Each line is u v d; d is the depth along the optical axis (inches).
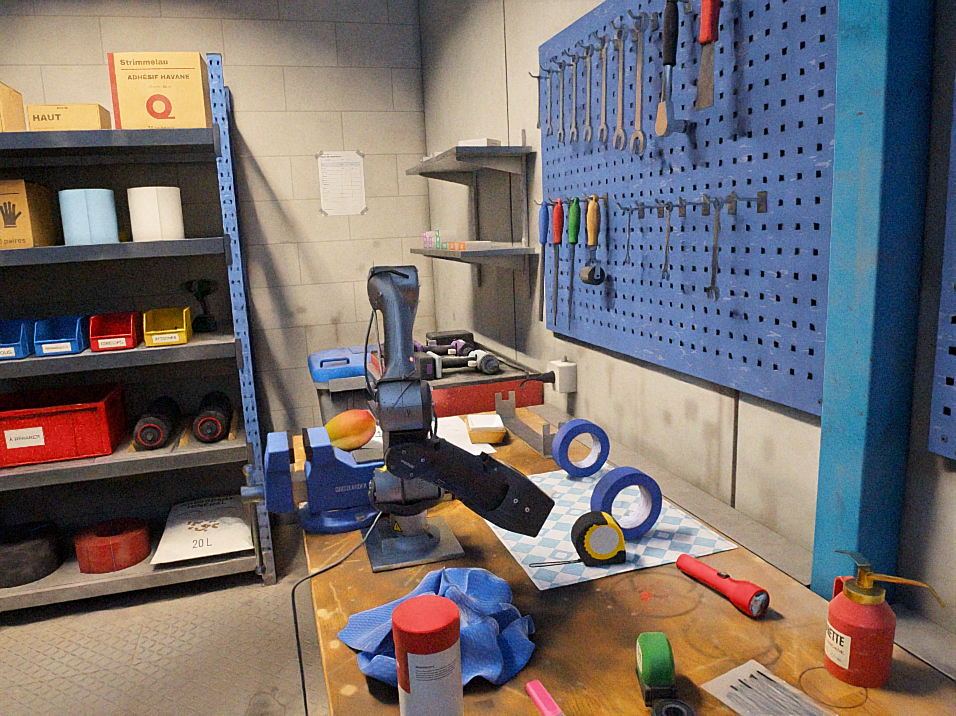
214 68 94.50
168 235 100.15
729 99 44.67
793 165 39.87
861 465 34.27
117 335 97.42
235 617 100.44
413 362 36.11
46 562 103.37
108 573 103.94
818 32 36.92
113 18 109.50
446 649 20.76
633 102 56.06
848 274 33.91
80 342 97.57
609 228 62.21
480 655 32.27
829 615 30.97
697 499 51.80
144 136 93.27
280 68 118.68
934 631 33.59
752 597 35.38
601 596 38.85
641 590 39.26
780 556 42.32
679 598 38.19
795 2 38.24
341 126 123.49
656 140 53.43
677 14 47.06
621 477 44.32
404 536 44.89
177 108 98.98
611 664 32.68
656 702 29.39
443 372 88.11
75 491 119.94
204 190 118.30
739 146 44.25
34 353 99.31
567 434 56.00
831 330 35.35
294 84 119.84
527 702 30.31
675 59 47.67
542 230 73.07
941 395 32.11
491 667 31.98
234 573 107.44
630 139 57.14
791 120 39.62
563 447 56.09
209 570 106.13
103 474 98.99
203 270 120.46
